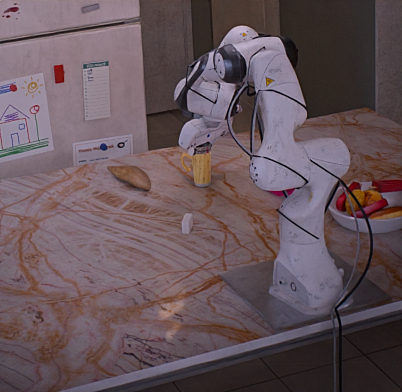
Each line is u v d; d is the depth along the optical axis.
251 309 2.973
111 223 3.507
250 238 3.352
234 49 3.084
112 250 3.338
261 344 2.844
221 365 2.831
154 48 6.581
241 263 3.212
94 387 2.709
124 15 4.038
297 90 2.981
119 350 2.829
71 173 3.890
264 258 3.230
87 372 2.746
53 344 2.875
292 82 2.984
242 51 3.079
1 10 3.890
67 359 2.806
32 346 2.872
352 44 4.922
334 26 5.045
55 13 3.955
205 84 3.480
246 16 5.896
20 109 4.003
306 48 5.325
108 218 3.542
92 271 3.225
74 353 2.830
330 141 2.948
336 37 5.043
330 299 2.933
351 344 4.265
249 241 3.335
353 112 4.253
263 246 3.299
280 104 2.955
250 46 3.093
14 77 3.966
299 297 2.959
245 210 3.531
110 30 4.037
